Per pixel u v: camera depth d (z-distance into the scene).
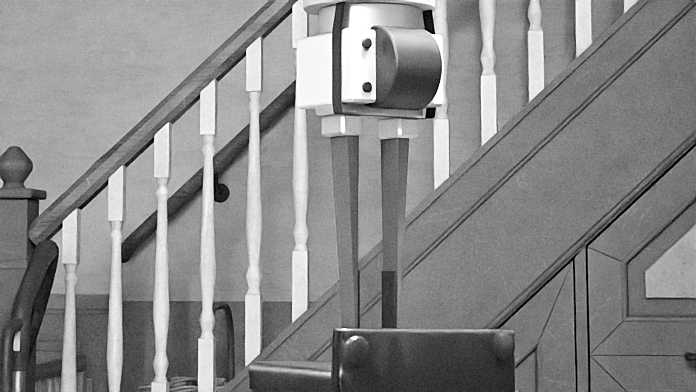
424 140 4.910
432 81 0.952
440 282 3.763
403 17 0.969
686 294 3.687
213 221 3.879
